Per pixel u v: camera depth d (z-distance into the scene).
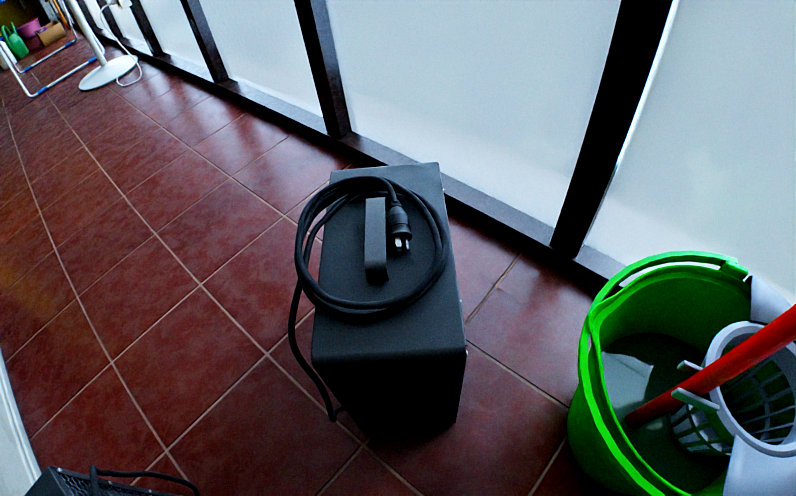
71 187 1.121
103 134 1.309
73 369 0.712
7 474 0.538
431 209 0.479
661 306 0.489
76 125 1.400
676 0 0.379
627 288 0.434
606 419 0.376
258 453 0.601
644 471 0.316
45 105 1.615
